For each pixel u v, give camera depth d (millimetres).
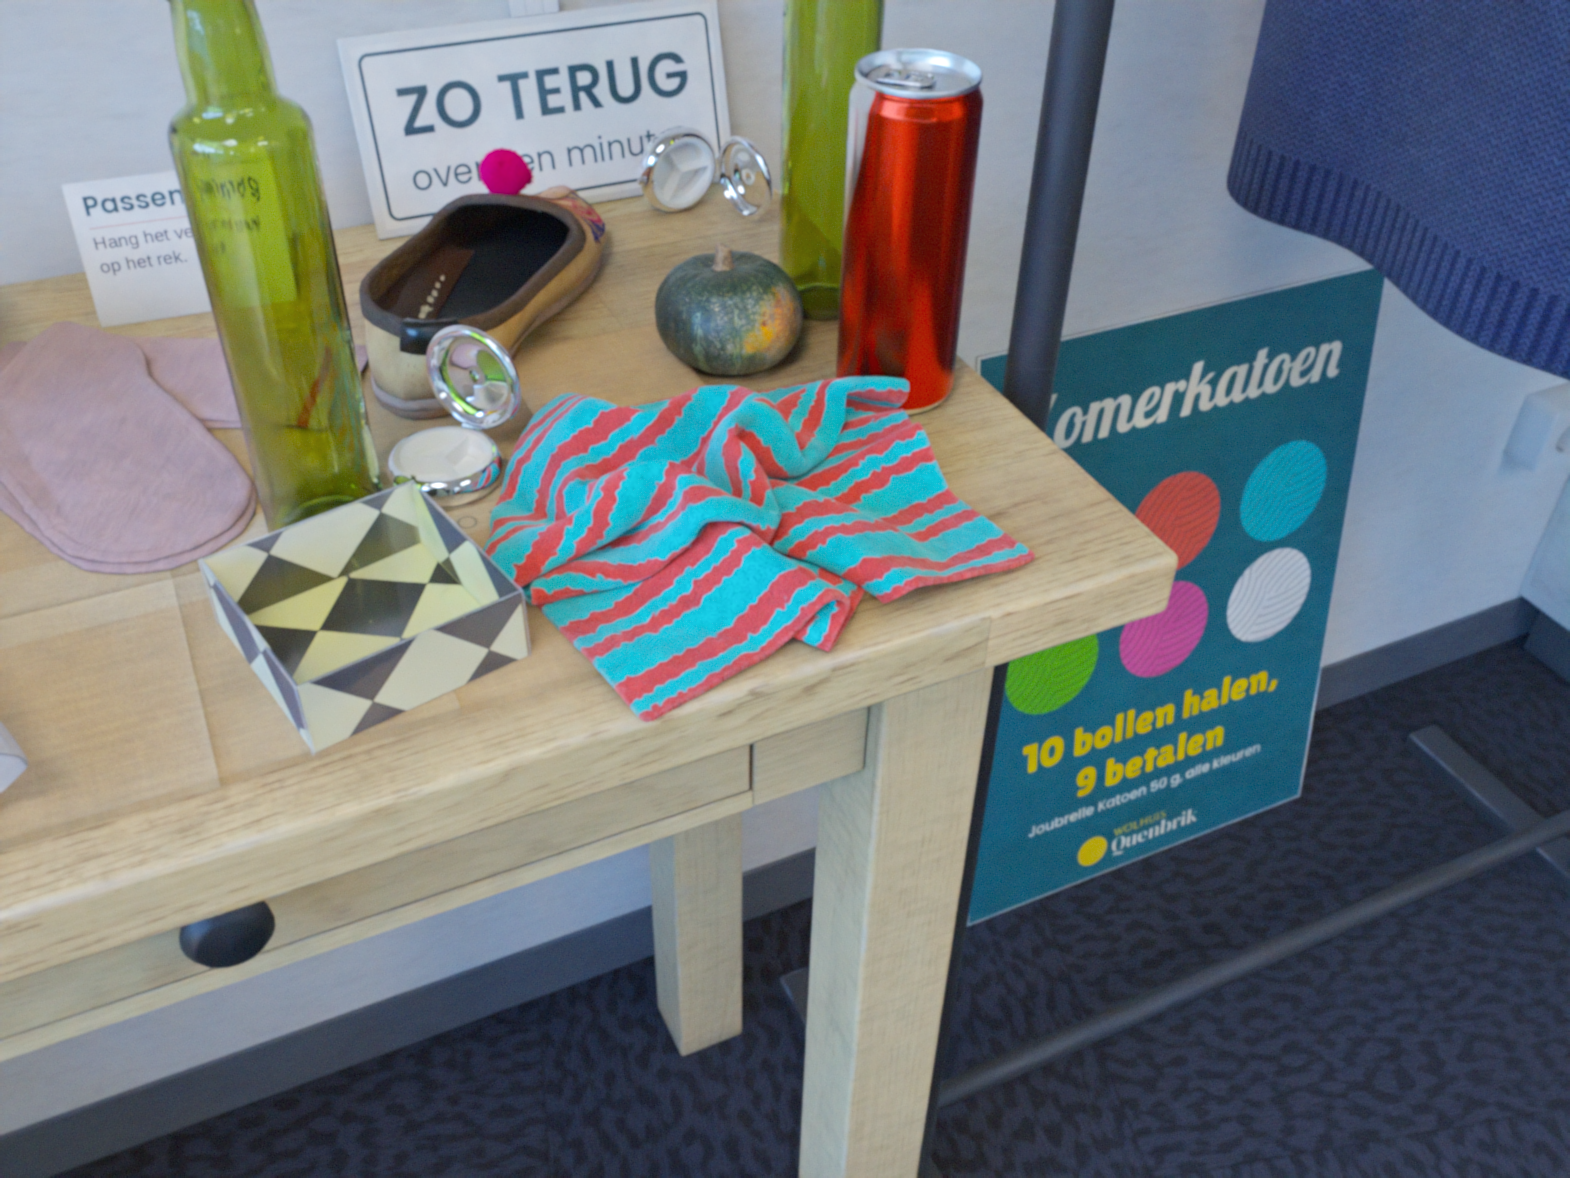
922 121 592
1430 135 813
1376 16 827
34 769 493
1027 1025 1335
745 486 582
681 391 692
